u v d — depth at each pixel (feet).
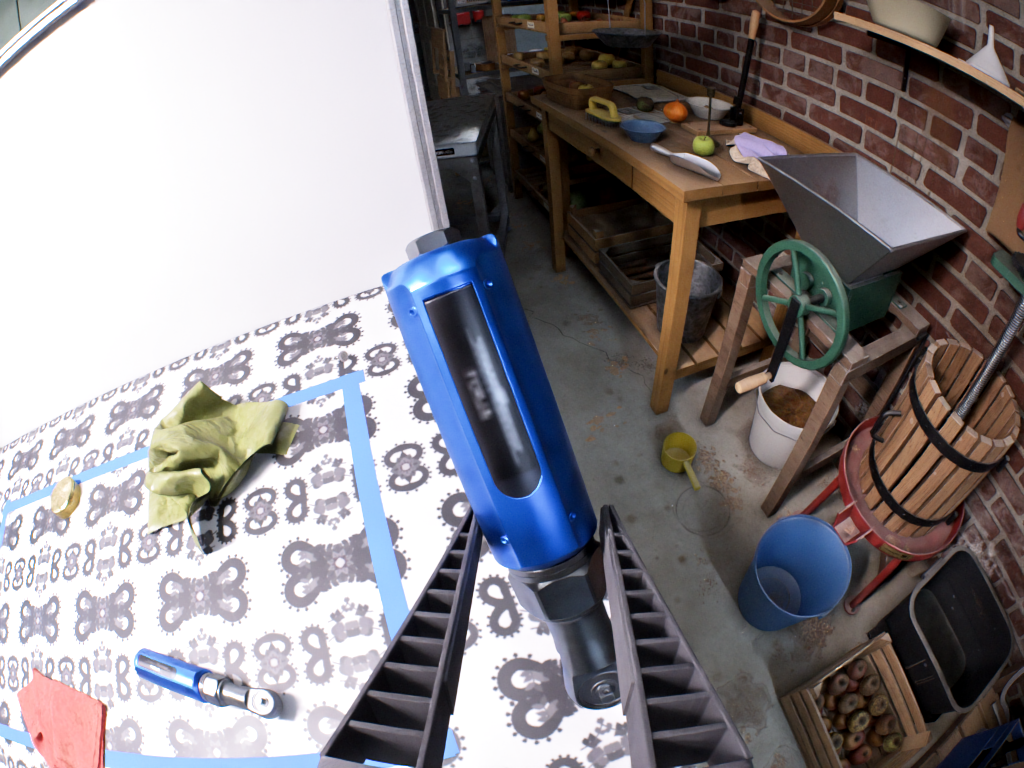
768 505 4.359
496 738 1.203
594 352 6.285
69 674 1.200
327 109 2.015
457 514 1.774
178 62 1.511
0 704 0.897
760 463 4.874
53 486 1.983
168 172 1.870
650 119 4.649
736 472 4.846
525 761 1.142
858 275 2.724
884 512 2.895
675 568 4.234
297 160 2.140
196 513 1.842
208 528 1.787
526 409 0.509
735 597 3.928
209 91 1.694
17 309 1.810
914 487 2.744
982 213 2.244
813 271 3.237
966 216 2.429
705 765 2.891
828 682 2.926
